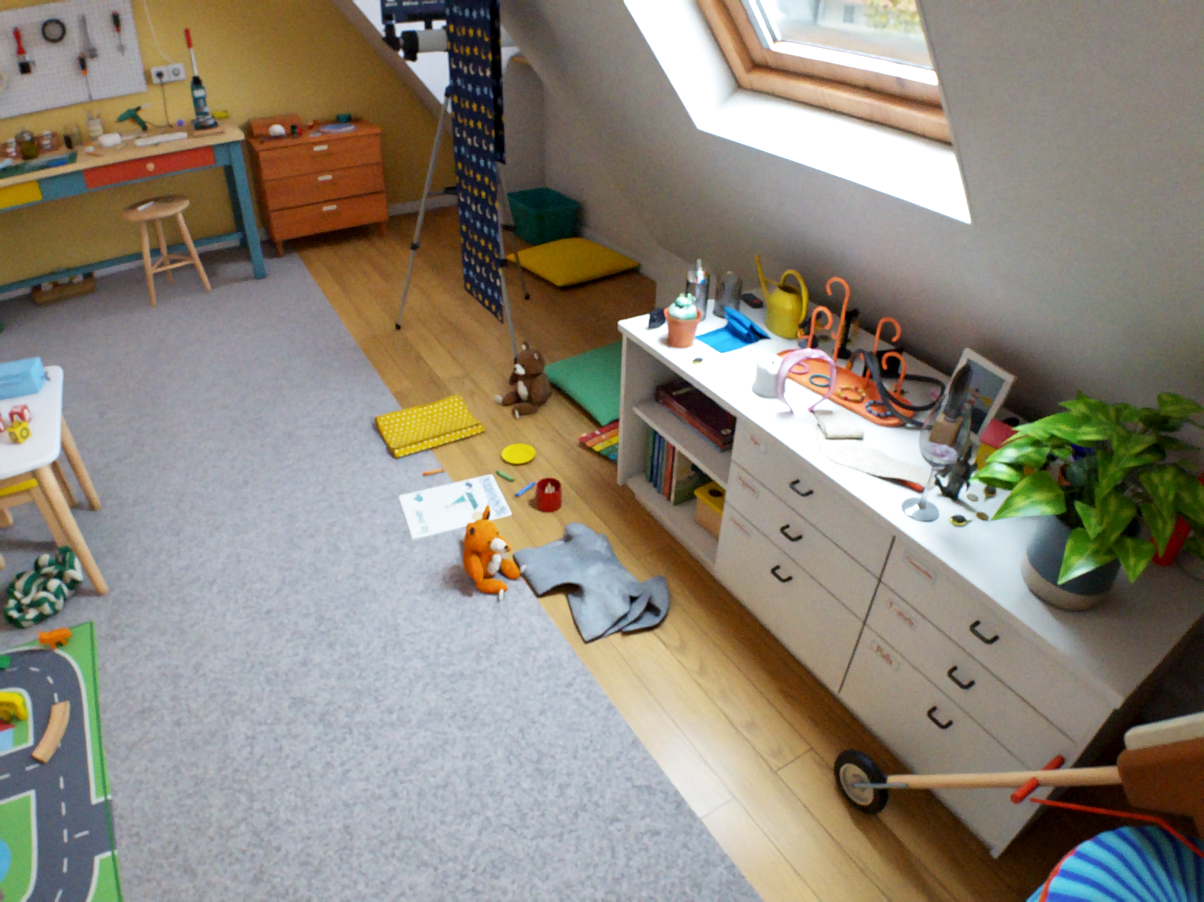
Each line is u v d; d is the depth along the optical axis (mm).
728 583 1825
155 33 3300
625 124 2108
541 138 4225
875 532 1333
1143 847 847
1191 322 946
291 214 3776
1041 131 912
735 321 1833
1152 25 649
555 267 3571
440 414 2596
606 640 1809
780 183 1672
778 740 1577
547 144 4225
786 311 1812
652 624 1830
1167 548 1154
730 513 1731
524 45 2173
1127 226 915
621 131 2181
